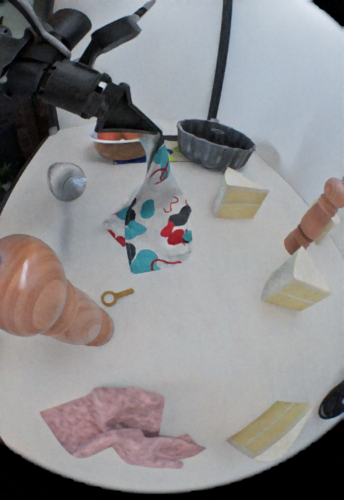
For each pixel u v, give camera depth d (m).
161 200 0.314
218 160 0.420
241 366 0.160
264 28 0.234
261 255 0.287
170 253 0.277
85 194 0.371
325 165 0.315
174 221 0.315
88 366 0.156
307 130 0.341
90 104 0.093
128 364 0.166
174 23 0.397
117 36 0.088
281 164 0.502
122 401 0.111
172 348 0.184
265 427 0.058
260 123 0.543
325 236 0.275
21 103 1.095
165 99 0.743
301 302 0.187
